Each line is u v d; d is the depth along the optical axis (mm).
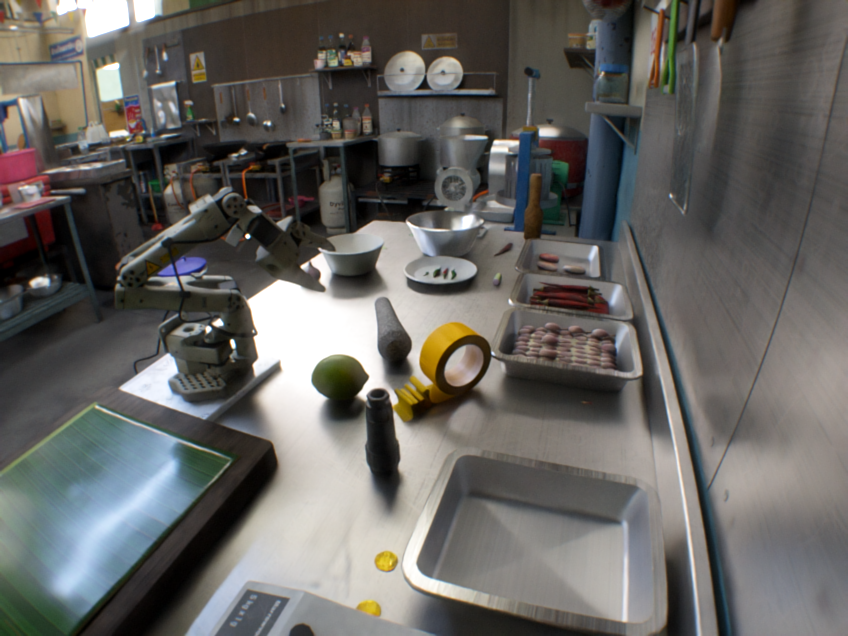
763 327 278
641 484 371
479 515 393
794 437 213
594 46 2079
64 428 447
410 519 395
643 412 520
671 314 557
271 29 3792
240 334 532
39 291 2268
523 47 3259
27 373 2020
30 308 2197
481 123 3625
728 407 321
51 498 354
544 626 299
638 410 524
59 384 1944
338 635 262
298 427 509
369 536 378
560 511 393
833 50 192
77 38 6181
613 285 777
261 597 295
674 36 483
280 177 3684
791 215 247
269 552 360
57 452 411
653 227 753
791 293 241
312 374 542
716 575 276
